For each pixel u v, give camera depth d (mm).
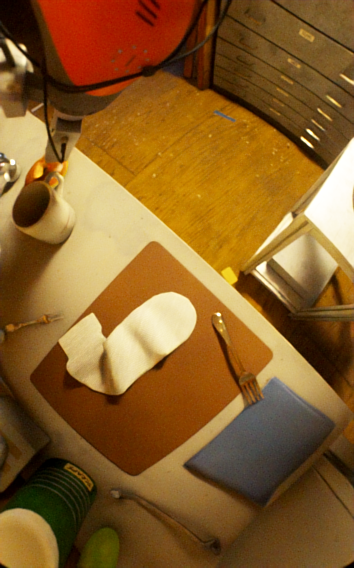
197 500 342
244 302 388
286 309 1261
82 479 331
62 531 244
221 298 390
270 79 1020
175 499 344
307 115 1065
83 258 408
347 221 506
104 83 183
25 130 460
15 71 194
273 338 379
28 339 395
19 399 380
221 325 378
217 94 1461
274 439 350
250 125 1412
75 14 129
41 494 262
